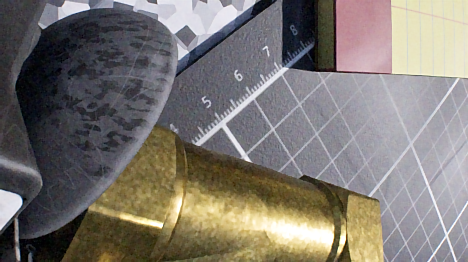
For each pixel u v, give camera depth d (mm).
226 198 66
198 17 94
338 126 113
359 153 117
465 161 149
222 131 95
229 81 96
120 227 54
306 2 106
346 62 102
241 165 74
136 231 55
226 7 98
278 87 102
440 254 145
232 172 70
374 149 121
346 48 102
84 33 50
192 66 91
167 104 89
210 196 64
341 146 114
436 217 141
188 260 63
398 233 129
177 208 59
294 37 104
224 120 95
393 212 127
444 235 145
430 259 141
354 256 76
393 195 126
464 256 156
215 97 94
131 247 57
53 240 64
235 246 65
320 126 109
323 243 75
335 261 75
